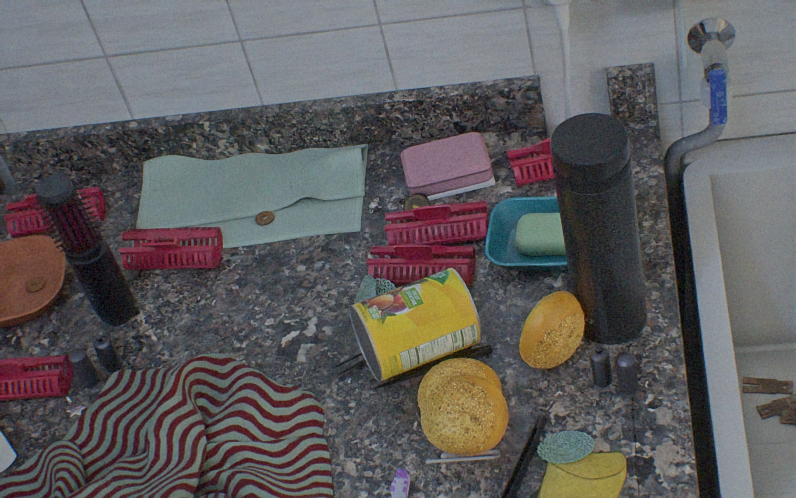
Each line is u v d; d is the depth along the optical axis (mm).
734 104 1516
